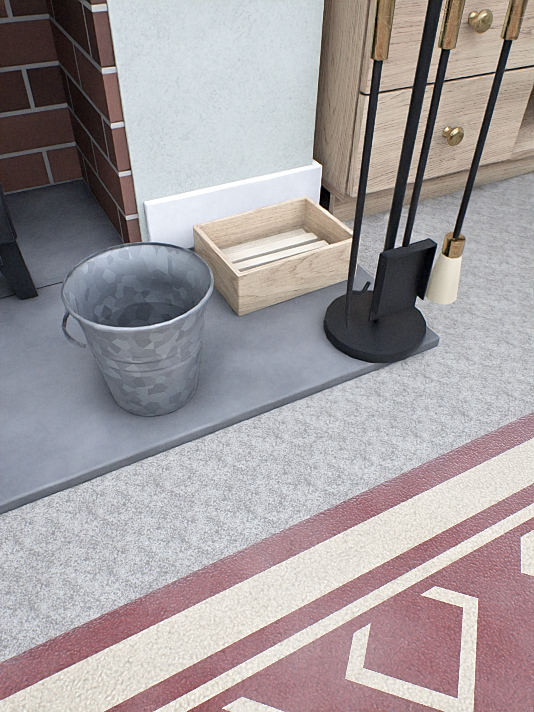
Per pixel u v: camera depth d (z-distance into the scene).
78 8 0.797
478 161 0.696
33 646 0.545
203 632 0.552
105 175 0.984
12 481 0.655
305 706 0.508
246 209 1.022
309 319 0.879
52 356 0.807
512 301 0.955
